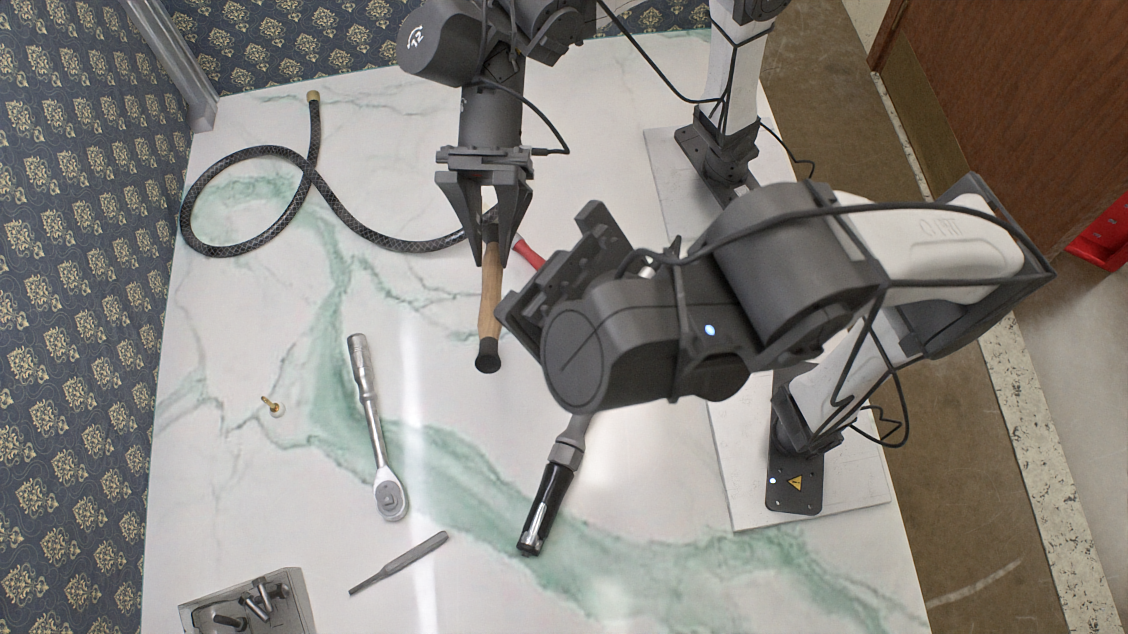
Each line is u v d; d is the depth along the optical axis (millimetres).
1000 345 1762
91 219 810
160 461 883
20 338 660
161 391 926
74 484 716
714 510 847
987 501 1597
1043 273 410
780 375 892
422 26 540
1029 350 1760
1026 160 1504
